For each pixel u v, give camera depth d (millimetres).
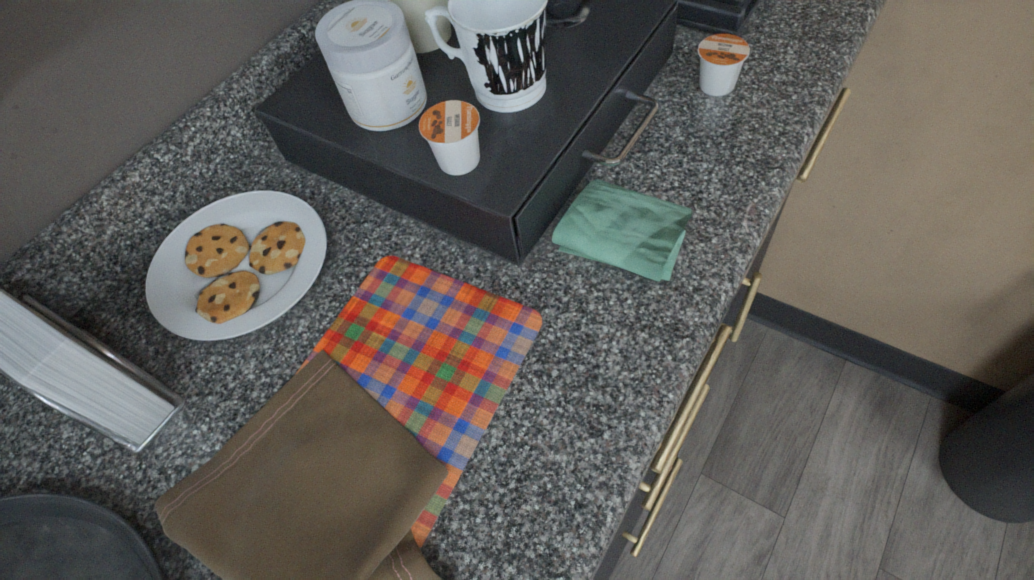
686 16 712
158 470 497
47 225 560
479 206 516
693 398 600
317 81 623
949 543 1213
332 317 559
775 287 1390
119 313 585
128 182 584
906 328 1270
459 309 547
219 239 602
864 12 707
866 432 1341
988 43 797
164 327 572
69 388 432
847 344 1404
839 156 1040
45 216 555
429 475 458
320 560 425
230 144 660
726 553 1241
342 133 578
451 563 437
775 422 1372
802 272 1305
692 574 1227
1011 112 846
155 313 559
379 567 423
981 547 1205
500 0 553
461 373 513
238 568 428
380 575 419
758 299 1451
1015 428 1057
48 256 549
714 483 1315
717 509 1287
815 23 707
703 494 1306
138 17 555
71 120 542
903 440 1325
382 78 527
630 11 633
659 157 623
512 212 506
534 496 456
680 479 1327
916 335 1270
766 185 588
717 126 638
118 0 537
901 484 1279
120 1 538
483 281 563
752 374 1437
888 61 879
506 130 559
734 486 1308
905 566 1199
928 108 900
